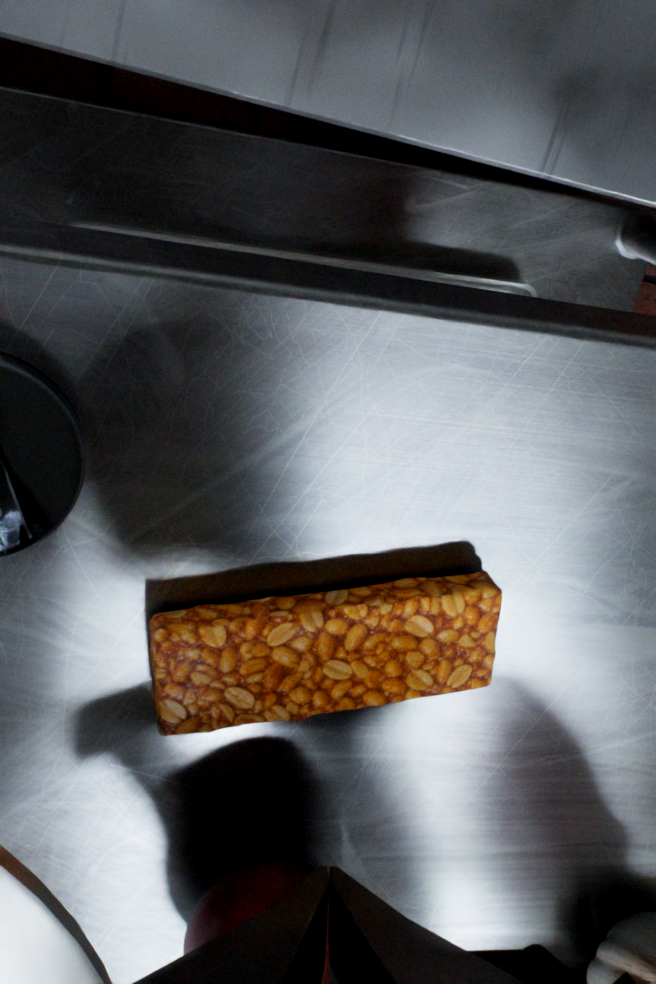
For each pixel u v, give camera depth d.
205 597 0.344
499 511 0.359
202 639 0.333
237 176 0.936
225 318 0.304
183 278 0.296
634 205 1.061
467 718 0.397
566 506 0.365
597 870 0.455
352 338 0.317
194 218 0.943
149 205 0.928
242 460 0.325
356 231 0.986
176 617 0.335
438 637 0.357
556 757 0.418
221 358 0.309
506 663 0.390
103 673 0.346
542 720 0.407
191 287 0.298
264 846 0.399
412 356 0.325
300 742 0.381
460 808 0.417
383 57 0.304
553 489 0.361
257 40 0.293
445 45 0.307
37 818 0.365
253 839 0.396
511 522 0.362
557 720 0.409
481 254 1.029
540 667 0.395
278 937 0.175
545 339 0.334
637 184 0.342
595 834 0.444
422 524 0.353
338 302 0.311
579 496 0.365
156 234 0.909
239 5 0.288
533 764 0.417
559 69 0.319
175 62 0.290
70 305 0.291
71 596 0.331
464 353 0.329
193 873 0.395
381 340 0.320
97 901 0.389
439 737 0.397
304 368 0.317
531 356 0.335
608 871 0.457
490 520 0.359
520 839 0.434
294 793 0.391
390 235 0.997
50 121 0.878
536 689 0.399
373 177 0.968
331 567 0.351
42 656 0.338
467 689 0.372
